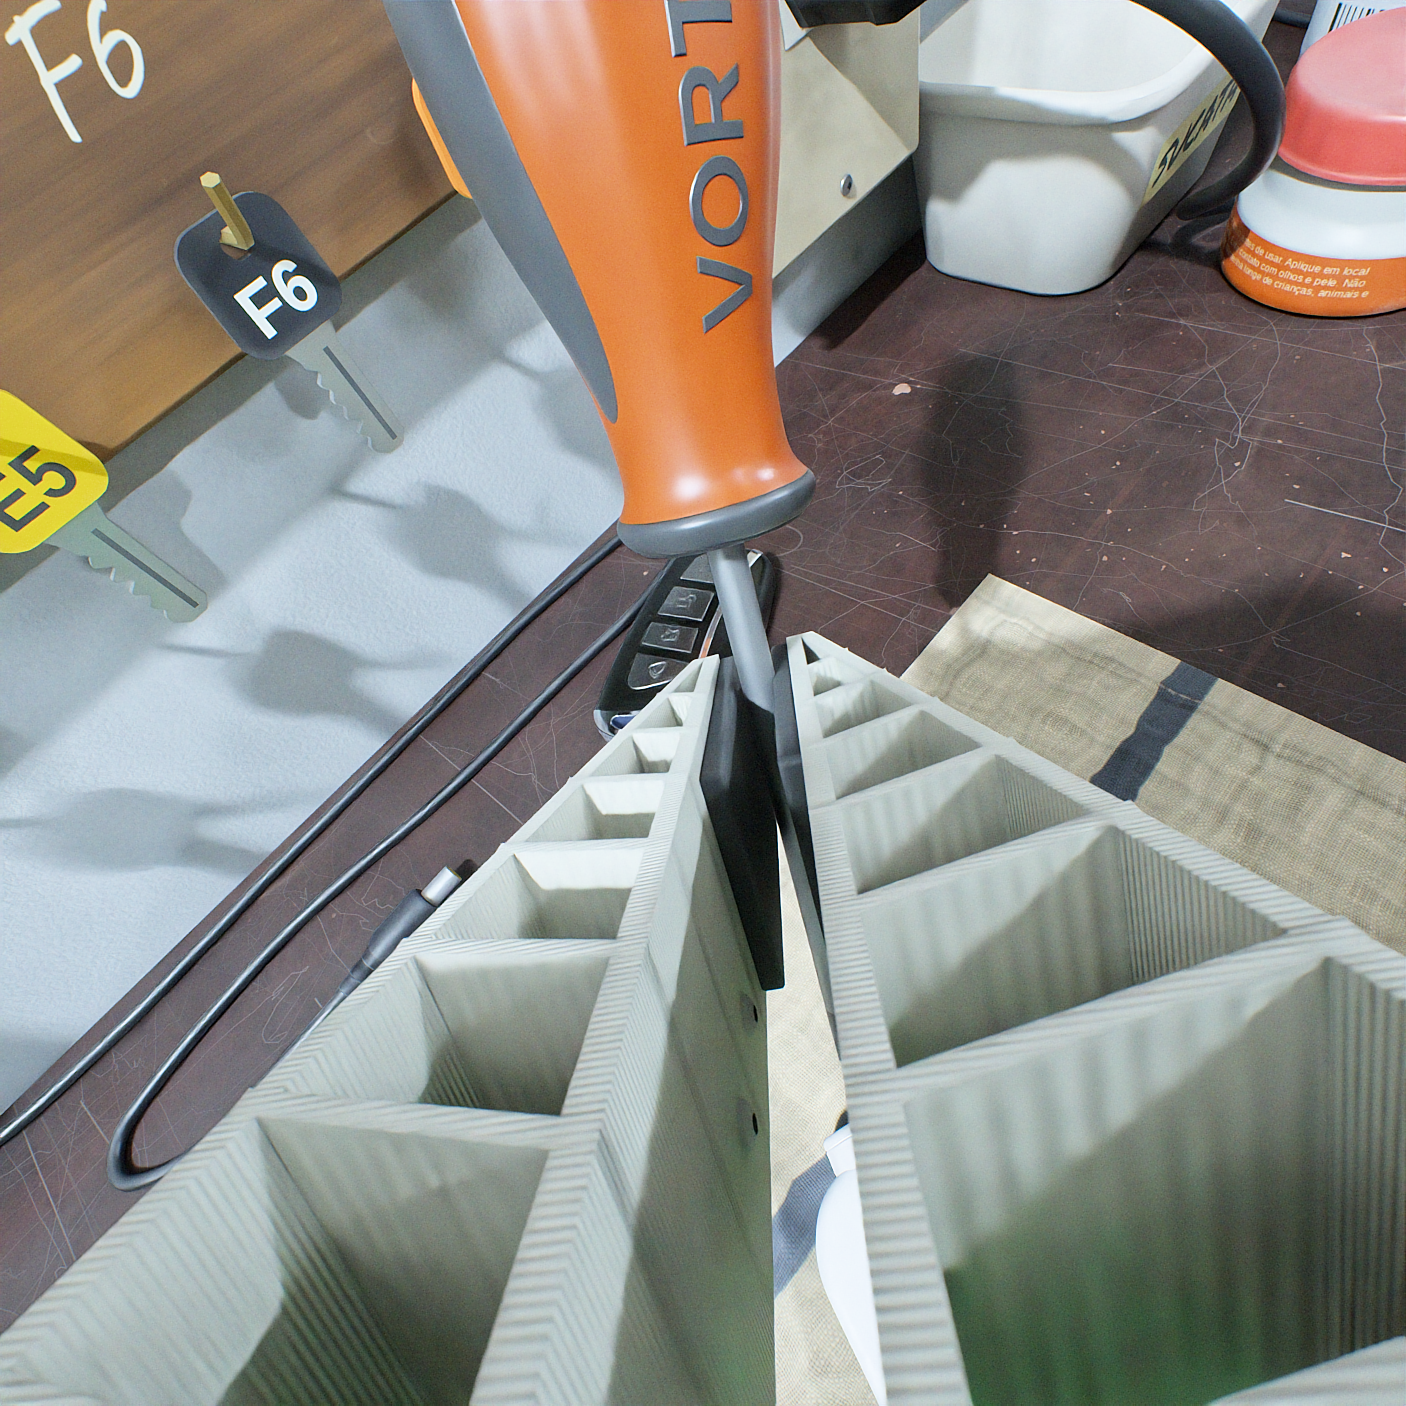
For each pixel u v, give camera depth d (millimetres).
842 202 211
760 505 57
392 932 187
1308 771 159
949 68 246
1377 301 209
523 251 52
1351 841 151
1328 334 217
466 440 209
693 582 216
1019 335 249
